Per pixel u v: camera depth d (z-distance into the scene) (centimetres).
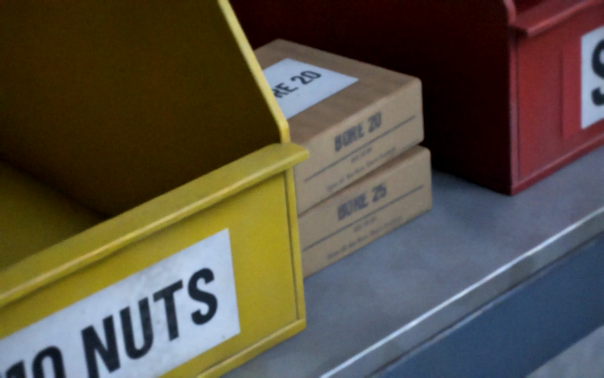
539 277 46.3
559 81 48.4
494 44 46.7
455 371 44.9
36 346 37.1
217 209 39.7
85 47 45.9
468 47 47.6
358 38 51.1
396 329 42.9
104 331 38.4
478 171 49.3
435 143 50.2
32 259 36.5
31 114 49.8
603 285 48.7
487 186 49.2
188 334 40.3
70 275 37.2
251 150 41.6
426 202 48.0
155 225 37.6
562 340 48.1
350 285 45.0
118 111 45.9
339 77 47.3
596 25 48.8
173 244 39.1
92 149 47.8
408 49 49.5
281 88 46.9
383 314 43.6
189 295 39.9
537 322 46.9
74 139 48.4
